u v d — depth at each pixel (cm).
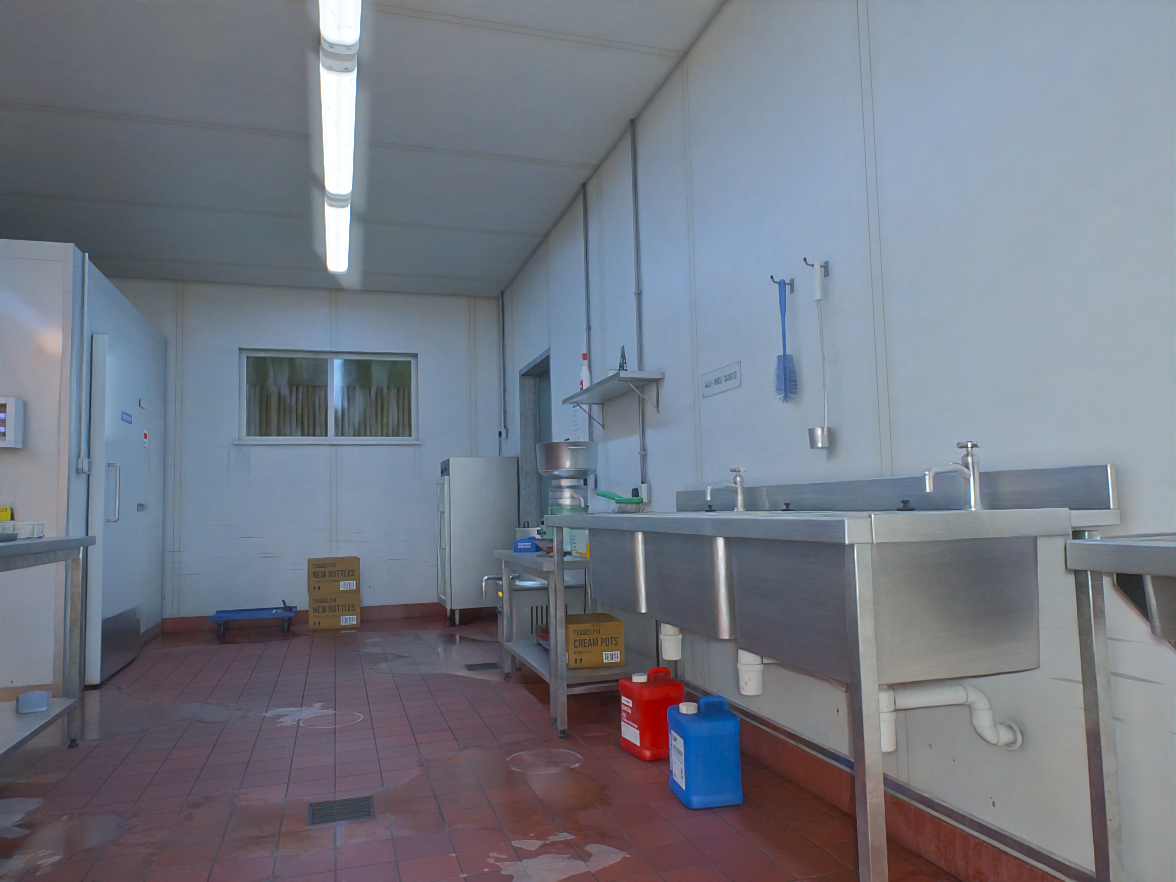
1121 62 158.5
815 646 157.3
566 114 407.3
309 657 525.8
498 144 439.0
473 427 740.4
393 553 710.2
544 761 298.1
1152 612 119.4
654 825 236.0
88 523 455.1
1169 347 149.4
